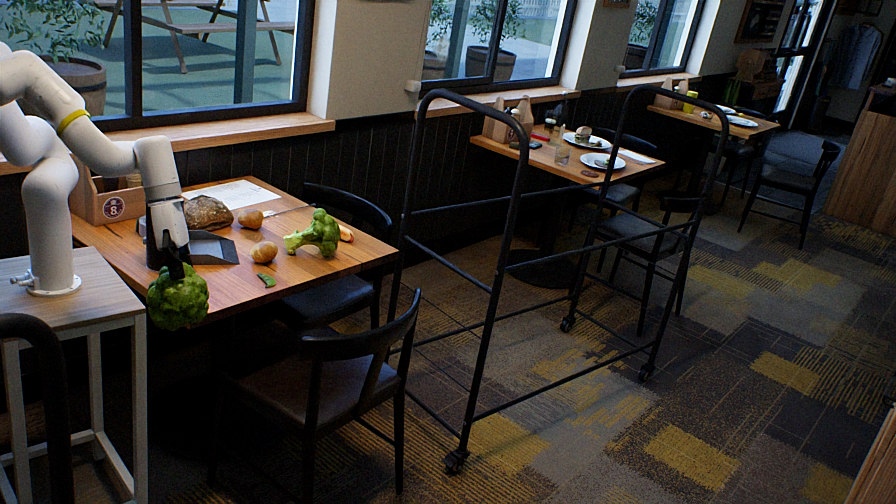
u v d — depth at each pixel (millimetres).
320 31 3079
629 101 3210
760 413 3290
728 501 2706
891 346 4153
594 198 4336
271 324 3312
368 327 3424
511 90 4449
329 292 2694
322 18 3054
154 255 2034
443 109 3744
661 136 6315
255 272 2153
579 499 2587
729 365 3648
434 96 2387
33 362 2543
